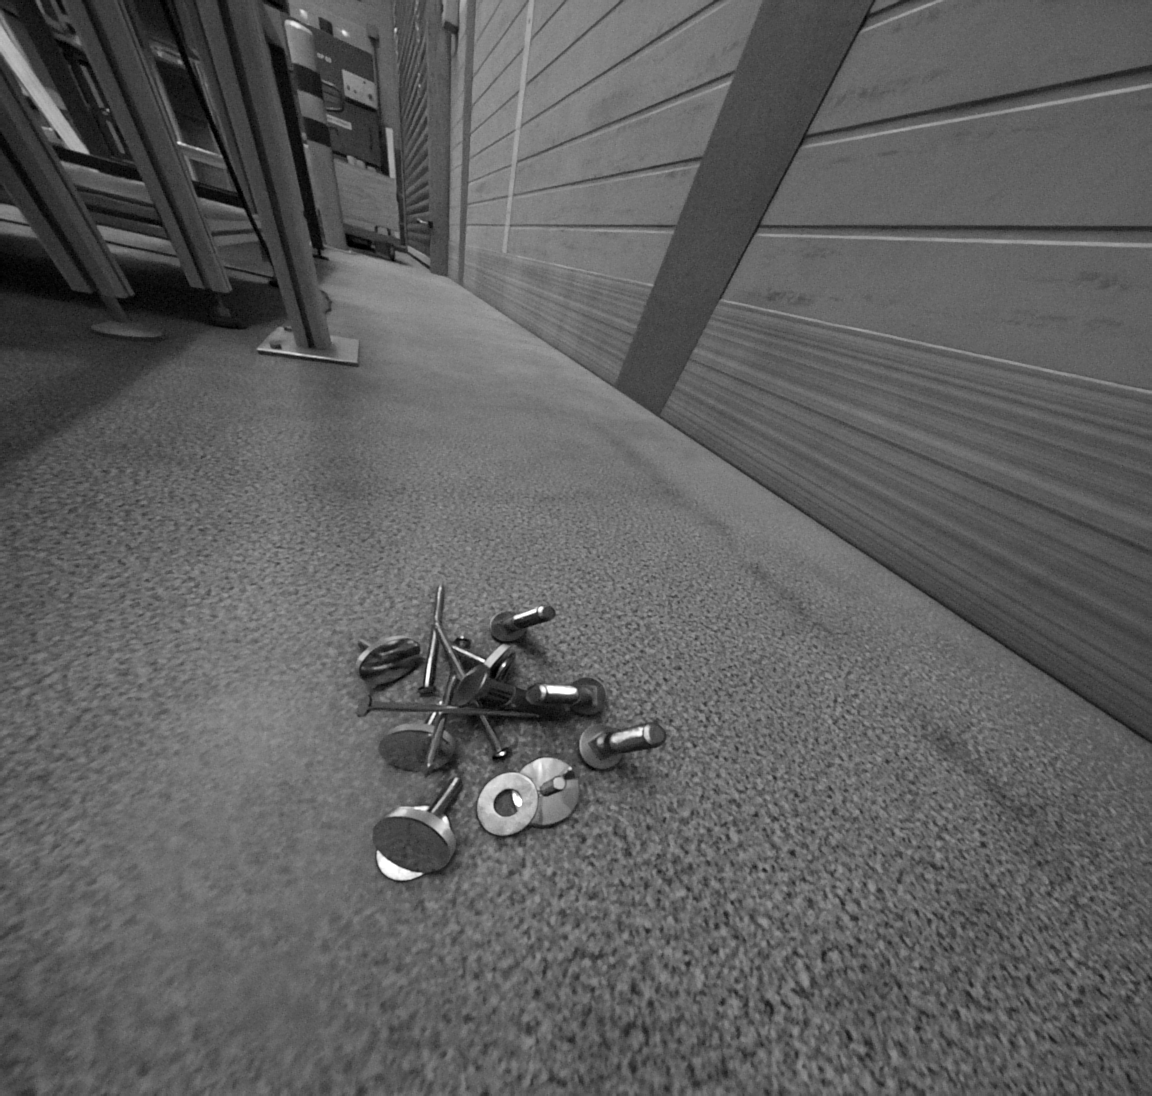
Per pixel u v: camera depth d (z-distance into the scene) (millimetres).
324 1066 96
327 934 114
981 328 334
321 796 140
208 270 515
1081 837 201
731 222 548
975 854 180
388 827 124
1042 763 237
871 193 395
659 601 279
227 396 387
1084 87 275
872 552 429
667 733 194
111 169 854
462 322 1152
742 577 333
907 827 183
